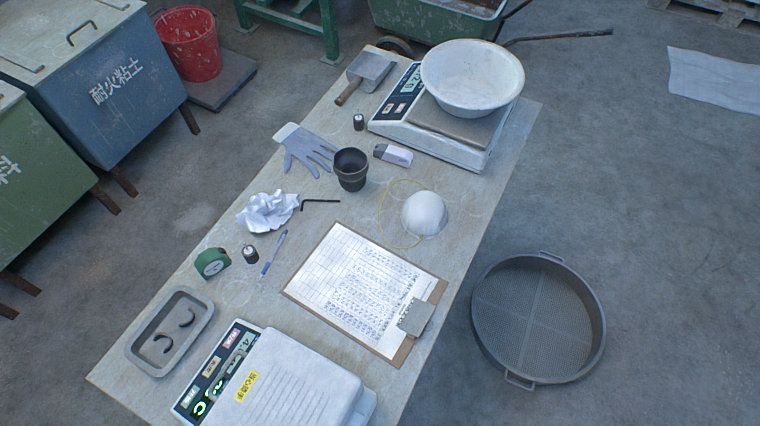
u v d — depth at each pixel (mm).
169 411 862
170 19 2301
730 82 2504
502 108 1145
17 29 1637
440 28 2273
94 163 1880
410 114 1136
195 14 2324
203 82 2387
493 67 1171
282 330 948
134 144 1954
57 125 1708
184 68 2288
